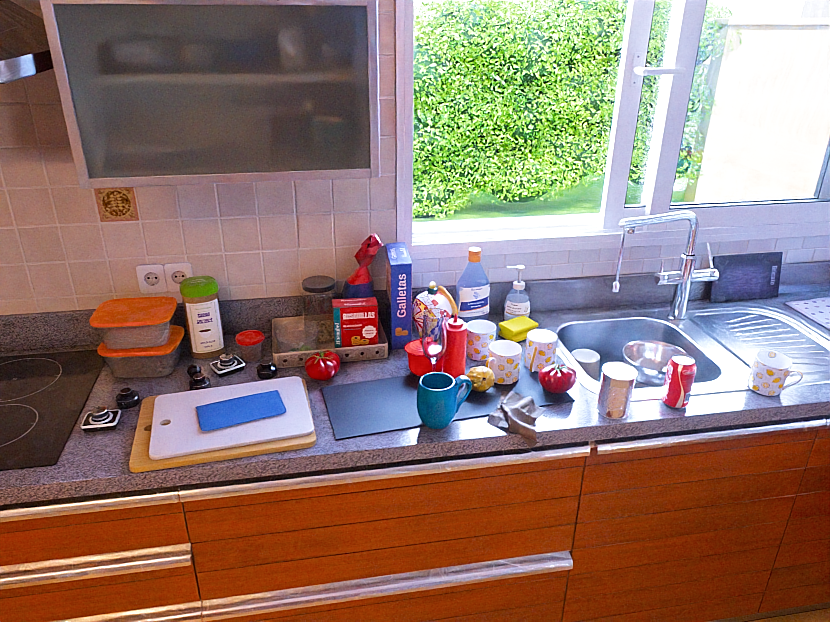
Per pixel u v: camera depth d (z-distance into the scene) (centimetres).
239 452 137.3
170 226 173.6
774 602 192.9
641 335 200.8
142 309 165.0
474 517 157.2
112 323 157.6
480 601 170.2
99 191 166.6
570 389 162.7
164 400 152.9
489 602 170.9
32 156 160.5
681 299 193.8
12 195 163.4
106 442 142.2
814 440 167.0
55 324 177.3
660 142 189.6
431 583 161.7
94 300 178.4
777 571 186.9
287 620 160.8
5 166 160.3
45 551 139.5
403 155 176.2
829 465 171.7
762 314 203.0
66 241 170.5
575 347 198.8
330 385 163.6
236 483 139.6
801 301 209.3
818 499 176.7
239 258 180.7
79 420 149.5
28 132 158.0
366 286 180.7
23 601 144.0
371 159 139.9
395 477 145.2
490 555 163.7
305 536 150.4
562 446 151.8
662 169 192.8
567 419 151.2
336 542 152.9
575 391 161.9
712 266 194.7
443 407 142.6
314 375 161.6
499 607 172.5
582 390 162.4
